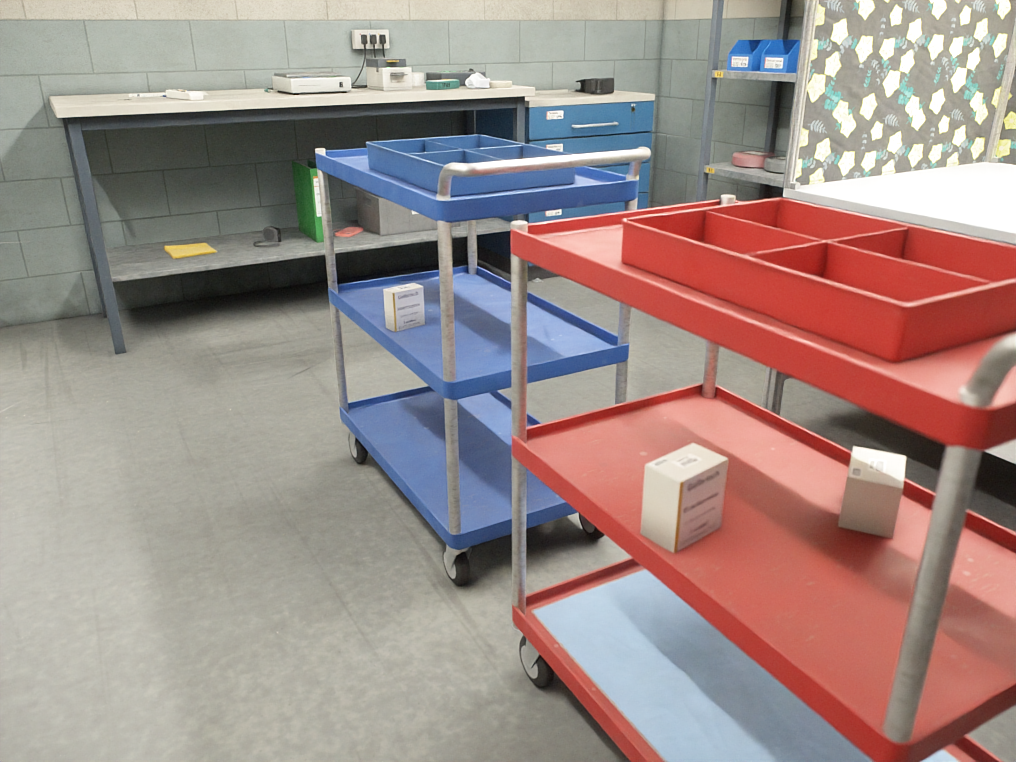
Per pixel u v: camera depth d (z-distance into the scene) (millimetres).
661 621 1493
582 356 1717
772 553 1093
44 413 2694
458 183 1588
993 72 2513
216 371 3019
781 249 963
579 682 1327
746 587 1027
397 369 3024
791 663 876
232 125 3659
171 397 2806
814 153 2256
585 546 1974
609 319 3533
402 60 3497
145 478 2294
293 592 1820
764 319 904
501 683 1561
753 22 4000
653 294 961
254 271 3927
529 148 1849
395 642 1668
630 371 2990
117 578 1873
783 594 1013
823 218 1178
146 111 2919
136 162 3524
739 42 3645
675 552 1096
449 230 1474
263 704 1517
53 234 3465
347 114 3308
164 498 2194
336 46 3760
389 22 3838
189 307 3731
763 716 1285
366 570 1893
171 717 1491
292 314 3628
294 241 3620
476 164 1393
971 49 2428
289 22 3629
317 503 2165
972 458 657
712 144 4401
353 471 2321
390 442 2156
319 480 2276
